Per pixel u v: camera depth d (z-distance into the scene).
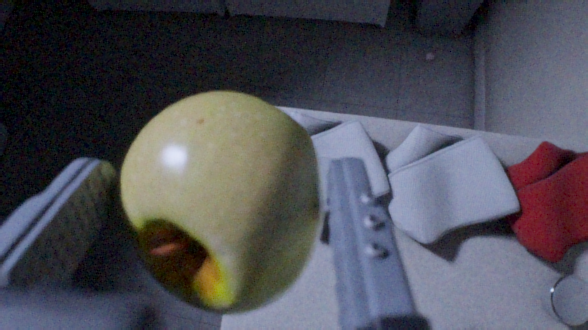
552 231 0.319
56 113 1.546
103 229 1.363
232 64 1.506
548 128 0.806
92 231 0.100
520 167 0.345
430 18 1.342
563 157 0.342
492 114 1.171
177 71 1.529
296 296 0.371
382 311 0.059
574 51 0.722
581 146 0.379
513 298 0.345
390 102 1.378
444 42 1.426
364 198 0.083
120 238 1.345
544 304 0.335
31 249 0.075
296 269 0.101
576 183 0.332
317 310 0.364
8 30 1.745
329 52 1.470
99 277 1.311
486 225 0.368
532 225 0.324
